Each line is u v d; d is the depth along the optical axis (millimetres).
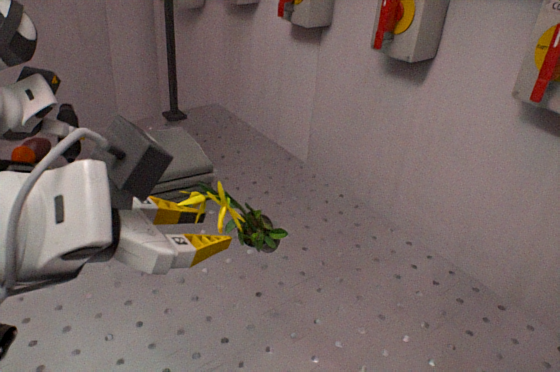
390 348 696
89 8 2076
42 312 721
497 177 1016
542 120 907
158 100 2497
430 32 1001
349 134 1364
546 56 738
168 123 1353
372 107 1262
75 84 2186
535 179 949
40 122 844
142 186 384
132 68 2326
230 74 1829
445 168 1120
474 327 739
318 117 1459
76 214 325
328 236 926
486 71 973
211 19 1837
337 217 984
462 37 997
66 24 2047
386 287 808
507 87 946
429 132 1131
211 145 1245
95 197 325
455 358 686
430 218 1198
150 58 2362
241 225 546
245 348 682
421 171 1182
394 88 1183
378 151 1286
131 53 2288
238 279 807
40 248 336
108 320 714
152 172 384
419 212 1223
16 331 683
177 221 511
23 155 1039
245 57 1709
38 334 685
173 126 1337
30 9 1935
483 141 1021
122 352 665
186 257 429
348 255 878
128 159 376
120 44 2235
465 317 757
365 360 675
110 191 393
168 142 1052
